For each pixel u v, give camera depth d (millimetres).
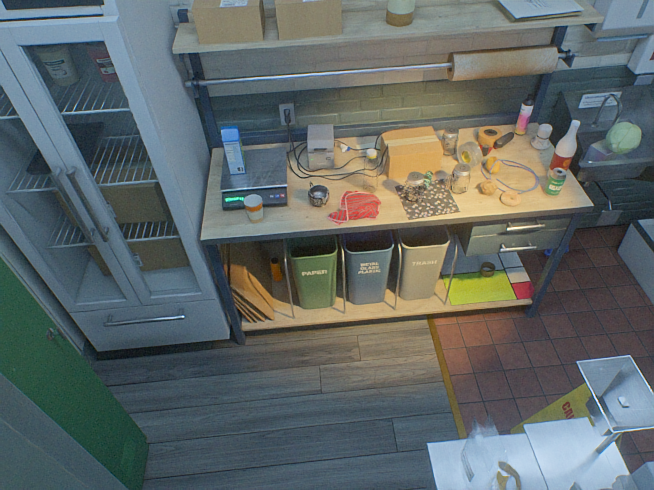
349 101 2397
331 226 2053
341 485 2198
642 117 2504
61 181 1757
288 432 2369
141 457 2188
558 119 2505
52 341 1554
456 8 2028
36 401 1444
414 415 2410
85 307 2293
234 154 2116
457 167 2098
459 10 2013
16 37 1385
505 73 2114
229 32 1846
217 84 2076
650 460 2237
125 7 1458
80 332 2544
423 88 2388
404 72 2312
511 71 2107
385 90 2372
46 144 1641
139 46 1552
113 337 2490
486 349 2650
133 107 1571
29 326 1440
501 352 2635
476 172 2271
